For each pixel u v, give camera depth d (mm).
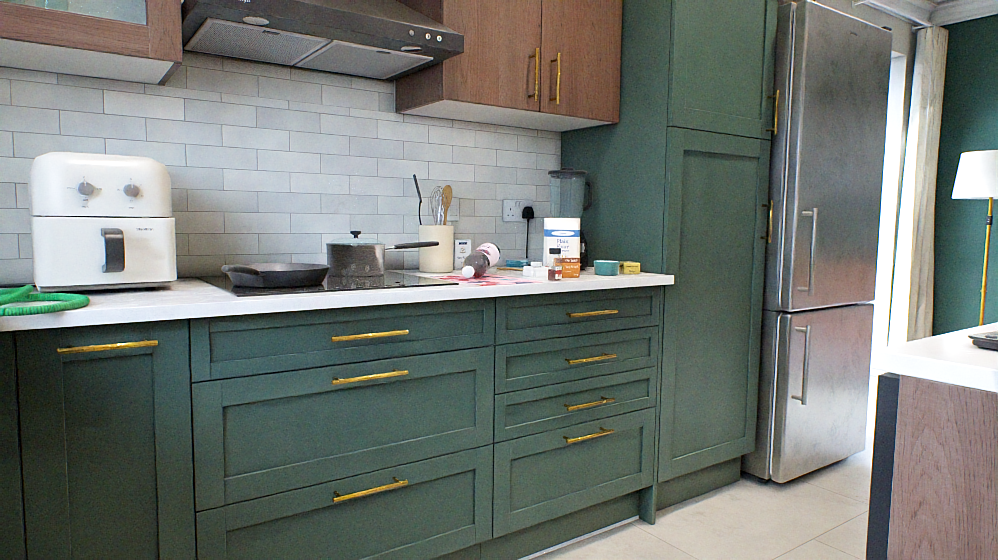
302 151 2037
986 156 3837
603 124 2413
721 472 2620
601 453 2125
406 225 2270
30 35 1356
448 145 2341
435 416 1741
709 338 2410
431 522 1761
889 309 4495
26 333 1199
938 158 4429
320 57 1856
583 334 2033
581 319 2024
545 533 2086
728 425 2525
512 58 2071
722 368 2472
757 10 2417
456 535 1804
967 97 4276
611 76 2328
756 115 2466
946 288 4420
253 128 1946
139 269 1478
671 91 2174
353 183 2144
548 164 2618
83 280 1412
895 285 4412
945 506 869
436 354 1718
